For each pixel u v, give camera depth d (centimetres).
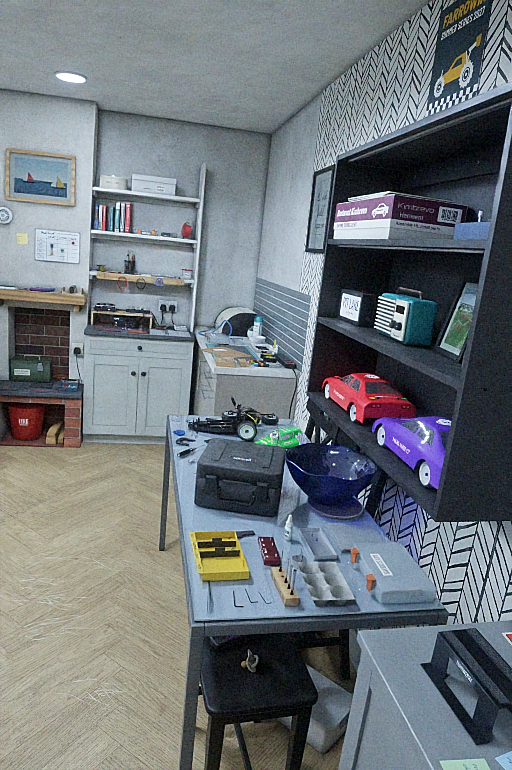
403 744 89.0
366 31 206.6
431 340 150.4
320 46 227.2
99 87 325.7
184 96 328.8
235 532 155.7
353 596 126.4
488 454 110.1
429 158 162.0
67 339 418.7
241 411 249.9
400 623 127.6
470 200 149.2
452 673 97.9
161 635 213.9
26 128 356.9
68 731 166.3
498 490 113.0
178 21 215.7
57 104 356.8
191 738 124.6
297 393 308.5
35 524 284.8
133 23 221.9
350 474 186.7
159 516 308.1
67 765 155.0
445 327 139.6
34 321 410.4
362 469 183.8
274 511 166.9
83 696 180.3
